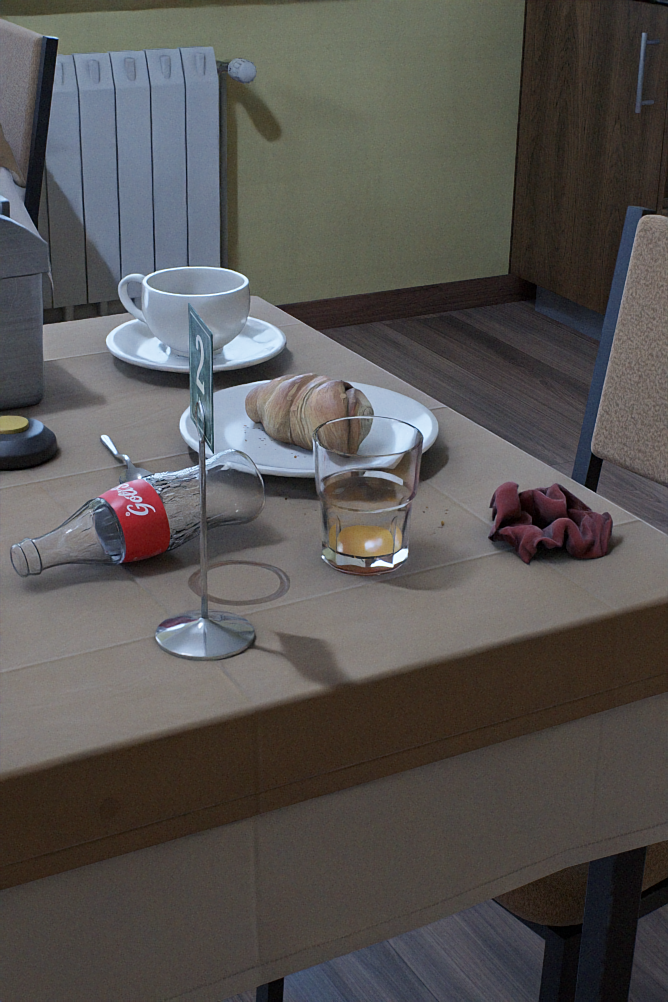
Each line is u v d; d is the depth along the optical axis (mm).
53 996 899
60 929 890
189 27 3542
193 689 919
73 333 1507
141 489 1052
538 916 1247
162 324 1391
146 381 1390
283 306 3908
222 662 948
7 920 872
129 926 912
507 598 1029
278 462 1199
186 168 3610
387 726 952
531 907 1246
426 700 961
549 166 3867
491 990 1803
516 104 4012
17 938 878
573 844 1081
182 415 1257
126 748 869
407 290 4057
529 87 3882
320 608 1012
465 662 967
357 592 1033
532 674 996
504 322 4064
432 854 1010
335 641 974
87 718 889
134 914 912
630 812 1093
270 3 3610
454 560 1079
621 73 3564
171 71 3442
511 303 4215
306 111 3751
